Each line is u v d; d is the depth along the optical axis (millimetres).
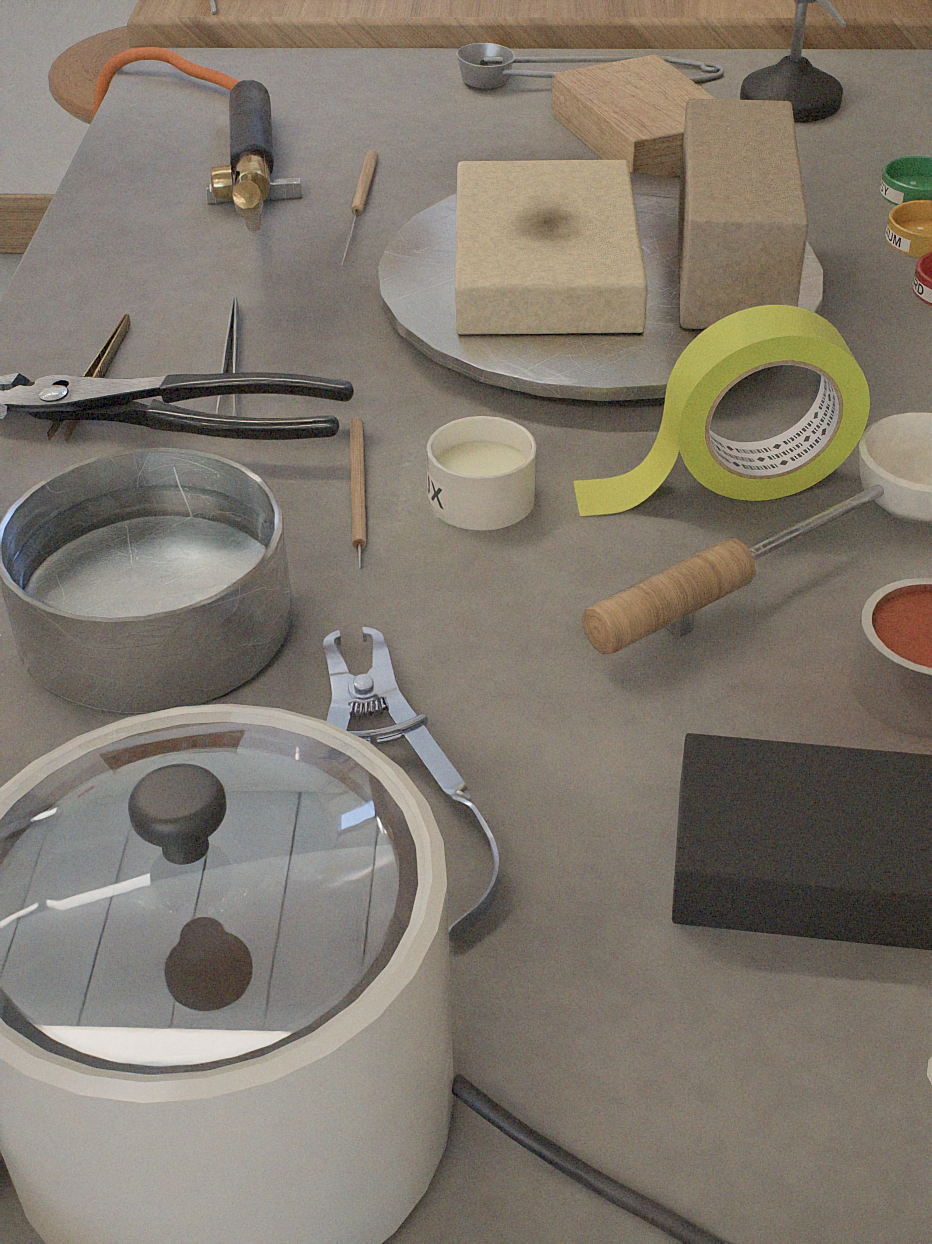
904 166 1039
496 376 835
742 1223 501
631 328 857
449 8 1226
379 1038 429
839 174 1050
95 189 1047
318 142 1097
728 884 570
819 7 1219
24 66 2664
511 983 571
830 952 579
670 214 963
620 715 673
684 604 688
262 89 1104
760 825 584
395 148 1088
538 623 717
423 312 880
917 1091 536
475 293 844
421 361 884
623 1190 503
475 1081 541
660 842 620
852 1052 548
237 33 1222
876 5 1220
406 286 902
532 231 883
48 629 650
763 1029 555
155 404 813
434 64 1196
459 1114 532
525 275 848
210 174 1061
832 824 584
